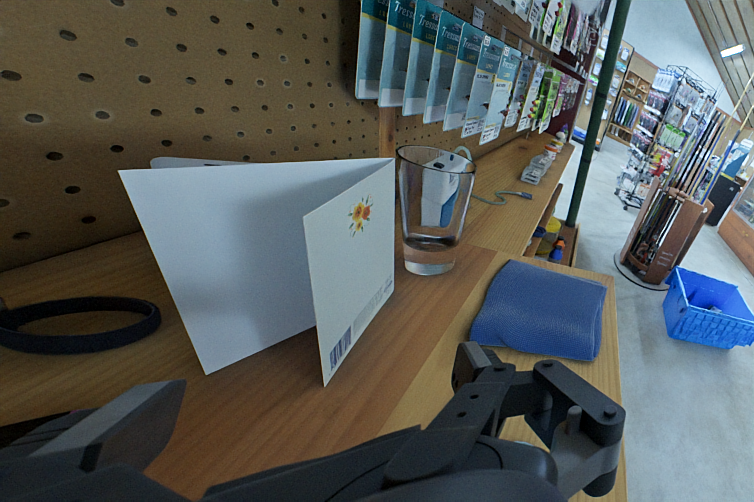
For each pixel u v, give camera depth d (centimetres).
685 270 171.4
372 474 5.7
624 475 21.6
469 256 33.6
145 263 18.8
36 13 14.4
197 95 21.1
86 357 14.5
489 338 25.0
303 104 28.8
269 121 26.3
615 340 33.3
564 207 231.8
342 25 30.2
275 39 24.7
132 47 17.6
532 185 82.9
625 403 105.9
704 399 126.3
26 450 5.5
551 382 10.3
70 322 15.2
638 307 162.0
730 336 153.7
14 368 13.3
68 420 6.2
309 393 17.2
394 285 25.9
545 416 10.9
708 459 102.6
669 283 177.1
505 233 56.1
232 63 22.4
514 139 113.9
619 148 678.8
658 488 86.6
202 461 13.5
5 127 14.5
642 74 732.4
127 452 6.2
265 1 23.2
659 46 707.9
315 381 17.8
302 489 5.2
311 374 18.0
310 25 27.1
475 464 6.3
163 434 7.3
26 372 13.3
